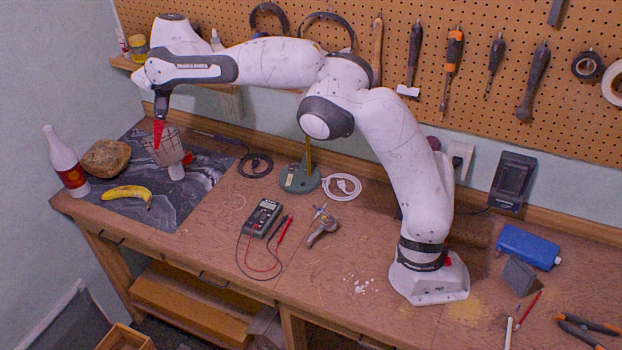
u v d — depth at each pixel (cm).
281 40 97.1
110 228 154.2
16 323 164.7
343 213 152.4
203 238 147.5
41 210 162.2
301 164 160.5
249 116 172.2
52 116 156.1
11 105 141.6
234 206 156.9
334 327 136.7
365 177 164.0
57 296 179.4
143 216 155.3
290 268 137.8
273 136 171.7
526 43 110.5
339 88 95.0
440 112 133.3
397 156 98.0
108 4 164.6
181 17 113.6
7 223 151.1
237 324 193.1
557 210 139.9
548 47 108.9
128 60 166.9
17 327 165.6
